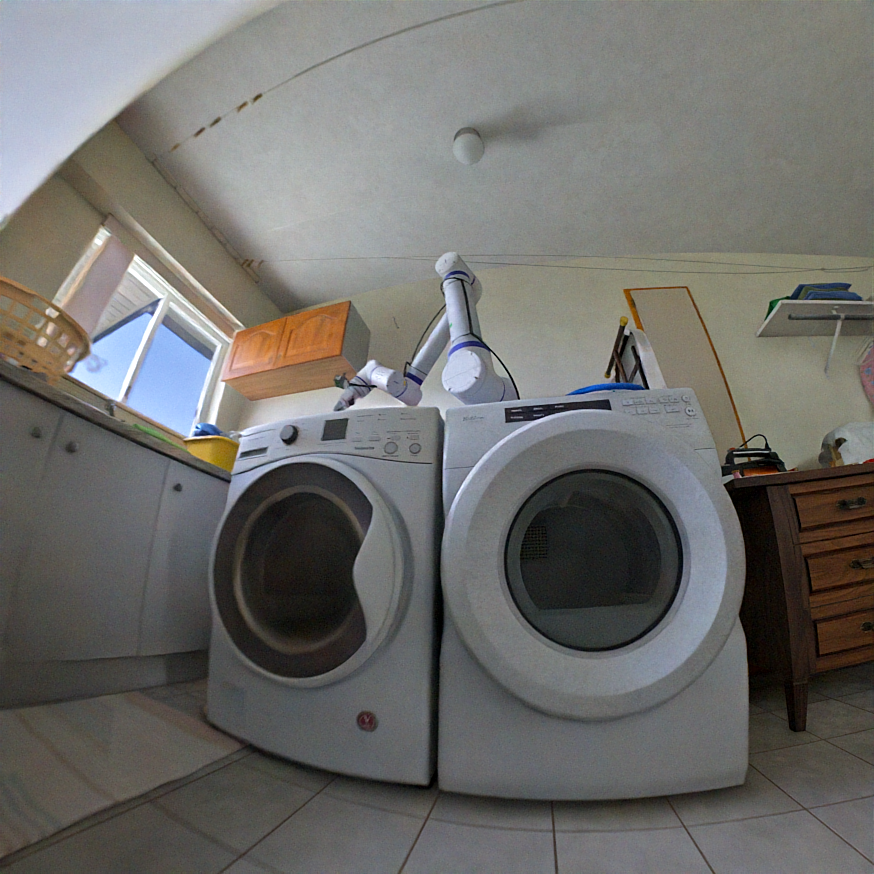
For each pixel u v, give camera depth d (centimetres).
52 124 26.6
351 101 121.7
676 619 58.3
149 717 72.7
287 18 85.4
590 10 80.6
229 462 157.0
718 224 161.6
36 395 69.4
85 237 116.7
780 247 163.2
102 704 70.0
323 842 41.7
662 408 77.9
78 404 80.2
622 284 190.3
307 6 82.3
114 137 109.5
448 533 75.1
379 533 75.1
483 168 154.7
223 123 122.9
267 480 91.7
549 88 113.0
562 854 38.6
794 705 58.6
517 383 184.8
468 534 73.6
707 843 33.3
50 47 10.6
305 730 67.9
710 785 45.0
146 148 125.0
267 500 90.1
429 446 90.1
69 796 33.8
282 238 195.0
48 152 41.1
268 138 134.4
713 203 149.9
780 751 51.0
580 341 183.9
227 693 77.1
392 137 139.7
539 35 92.6
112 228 125.8
